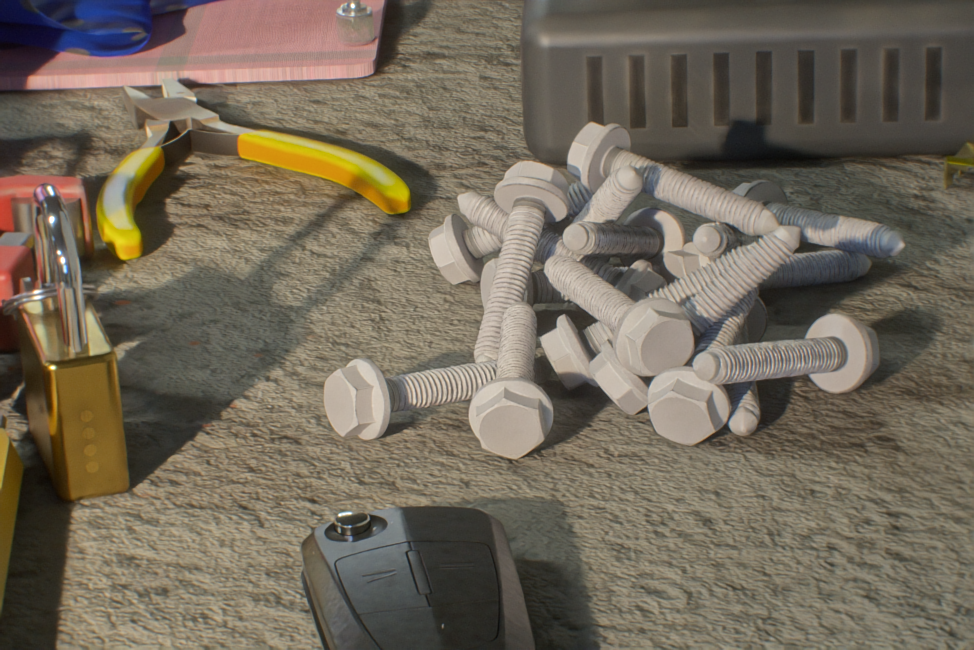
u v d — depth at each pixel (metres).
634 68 0.736
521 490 0.575
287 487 0.580
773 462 0.582
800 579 0.535
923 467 0.577
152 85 0.833
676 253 0.650
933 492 0.566
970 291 0.662
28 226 0.695
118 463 0.577
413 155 0.766
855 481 0.572
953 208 0.712
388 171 0.733
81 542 0.561
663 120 0.742
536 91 0.741
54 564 0.553
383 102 0.810
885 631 0.515
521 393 0.583
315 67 0.826
